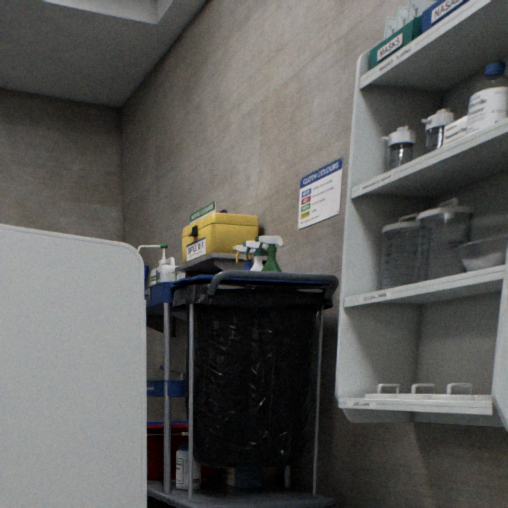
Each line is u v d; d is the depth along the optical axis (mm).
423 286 1763
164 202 3987
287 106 2801
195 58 3538
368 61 1980
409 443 2218
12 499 1263
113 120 4567
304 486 2781
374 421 2147
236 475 2759
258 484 2746
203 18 3443
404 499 2252
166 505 3196
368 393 2127
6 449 1246
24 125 4404
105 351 1335
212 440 2369
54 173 4490
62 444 1306
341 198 2498
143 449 1410
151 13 3585
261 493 2595
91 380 1325
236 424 2365
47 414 1282
